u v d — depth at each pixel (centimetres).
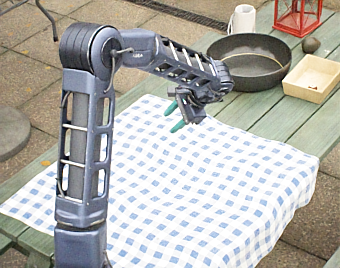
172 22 493.7
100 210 171.0
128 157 264.4
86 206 167.3
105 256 174.0
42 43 480.5
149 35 176.3
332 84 288.5
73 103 167.8
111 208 244.0
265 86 289.5
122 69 451.3
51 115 417.3
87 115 166.4
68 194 170.6
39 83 443.6
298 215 345.3
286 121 276.7
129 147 268.8
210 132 273.5
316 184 361.5
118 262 225.1
